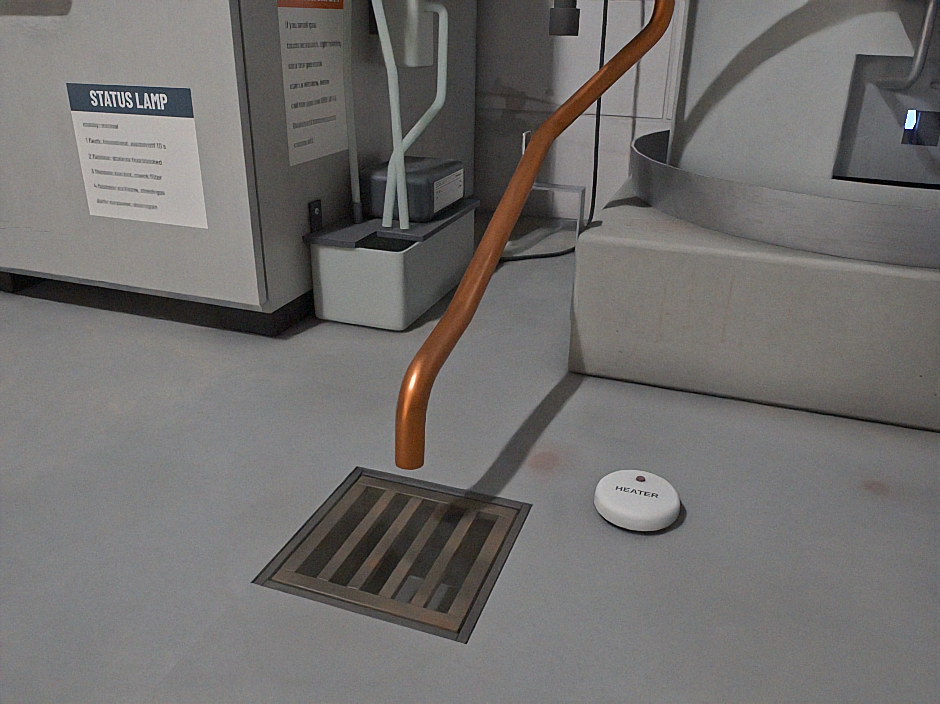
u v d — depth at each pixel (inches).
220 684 17.17
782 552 21.89
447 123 51.41
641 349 31.12
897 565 21.41
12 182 35.74
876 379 28.39
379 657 18.02
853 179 36.07
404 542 25.70
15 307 38.88
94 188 34.15
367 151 40.95
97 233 35.16
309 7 33.47
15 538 21.77
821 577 20.91
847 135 28.59
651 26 31.60
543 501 24.04
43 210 35.75
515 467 25.84
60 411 28.80
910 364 27.76
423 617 19.33
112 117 32.29
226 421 28.36
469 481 25.01
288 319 36.67
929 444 27.73
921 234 26.37
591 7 51.52
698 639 18.73
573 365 32.45
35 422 27.99
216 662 17.76
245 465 25.62
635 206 34.87
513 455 26.55
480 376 32.37
